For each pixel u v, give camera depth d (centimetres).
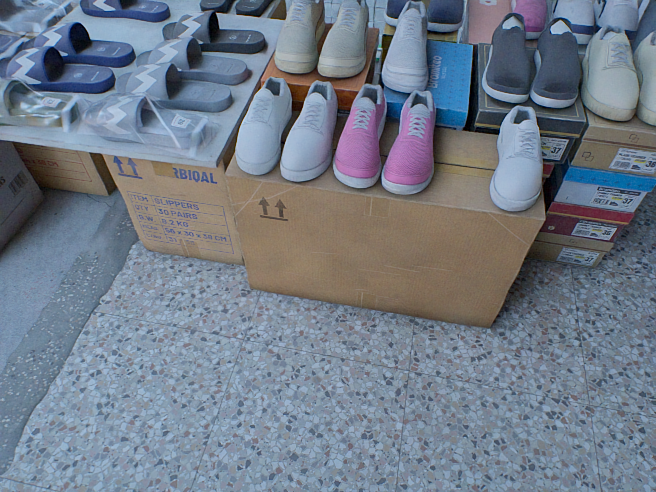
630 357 116.3
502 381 112.4
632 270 132.7
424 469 100.3
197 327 121.4
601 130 101.7
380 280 114.3
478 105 104.9
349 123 95.7
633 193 111.8
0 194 133.3
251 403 109.1
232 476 99.4
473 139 104.8
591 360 115.8
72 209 147.2
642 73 108.2
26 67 111.6
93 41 126.1
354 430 105.3
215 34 128.9
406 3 113.3
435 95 108.3
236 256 130.4
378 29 125.0
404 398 109.8
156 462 101.1
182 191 114.6
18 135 105.2
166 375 113.3
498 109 103.6
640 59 109.4
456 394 110.4
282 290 125.8
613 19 116.9
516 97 101.6
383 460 101.4
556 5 125.4
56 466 100.6
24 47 123.5
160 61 115.7
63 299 126.1
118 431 105.2
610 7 119.5
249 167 95.2
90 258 134.8
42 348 117.2
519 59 102.6
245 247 115.0
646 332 120.5
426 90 109.5
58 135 105.2
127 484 98.5
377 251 106.7
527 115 99.6
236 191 101.0
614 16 117.1
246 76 118.1
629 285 129.5
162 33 128.3
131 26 136.0
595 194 114.2
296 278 120.6
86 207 147.8
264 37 126.7
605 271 132.5
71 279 130.3
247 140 95.0
